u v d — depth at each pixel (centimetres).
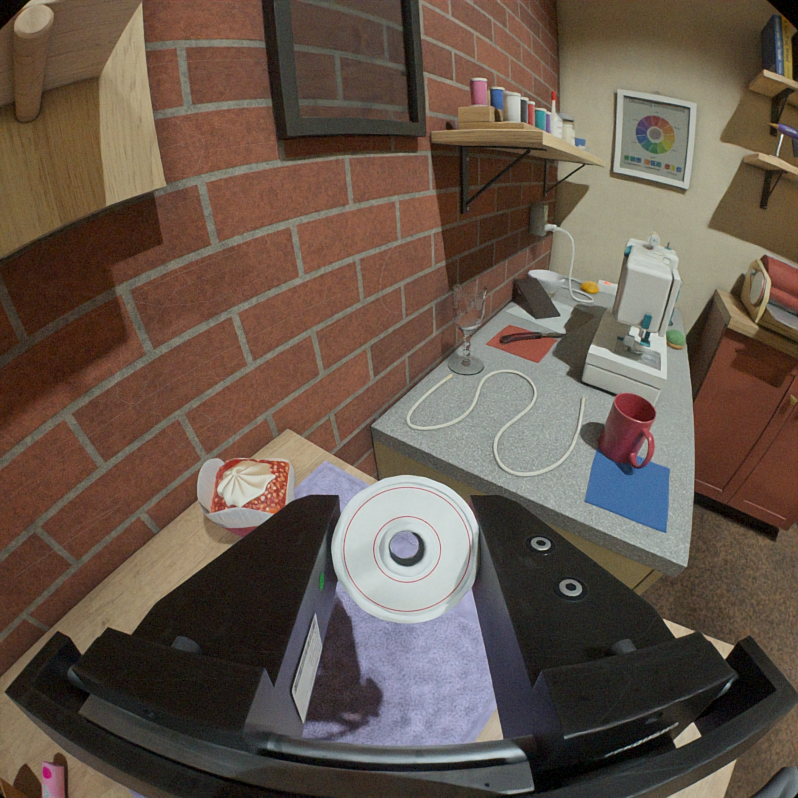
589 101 86.8
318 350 49.0
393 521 9.7
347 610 28.3
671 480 49.6
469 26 42.8
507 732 5.1
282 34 21.7
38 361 19.8
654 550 40.6
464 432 63.2
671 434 57.9
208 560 32.6
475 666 23.6
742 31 31.0
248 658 5.0
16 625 19.2
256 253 35.1
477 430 63.4
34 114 9.4
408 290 61.6
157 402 31.5
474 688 22.1
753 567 90.2
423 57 39.4
